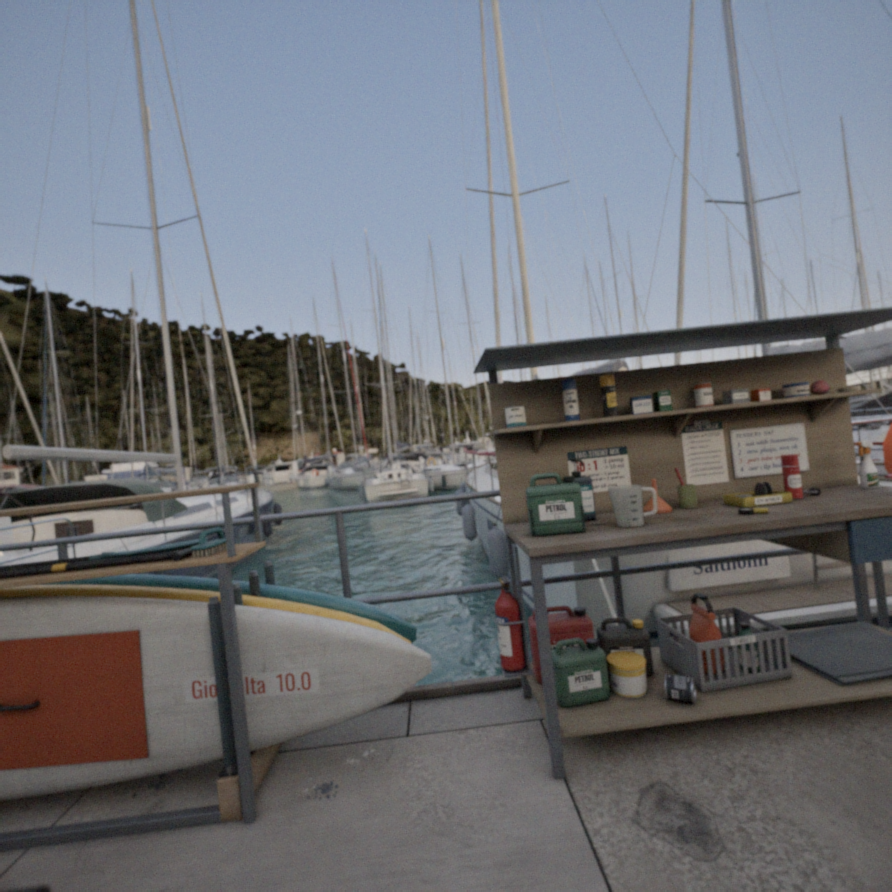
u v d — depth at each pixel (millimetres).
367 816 1624
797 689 1827
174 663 1730
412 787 1742
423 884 1344
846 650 2044
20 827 1755
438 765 1849
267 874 1434
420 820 1581
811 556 3606
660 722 1727
